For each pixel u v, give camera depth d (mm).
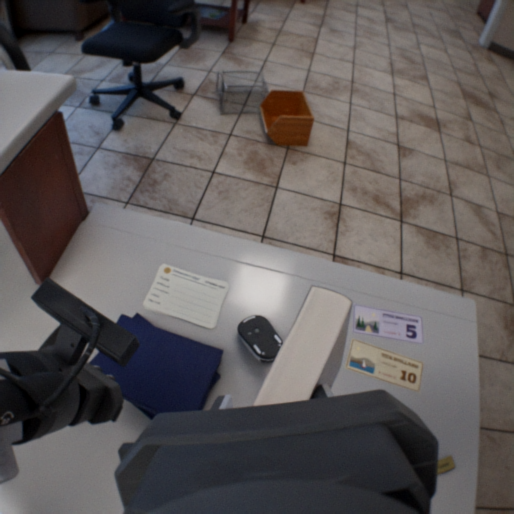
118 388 449
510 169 2436
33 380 283
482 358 1589
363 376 708
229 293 781
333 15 3598
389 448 108
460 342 765
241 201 1955
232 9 2723
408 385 703
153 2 1992
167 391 617
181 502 72
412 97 2776
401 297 815
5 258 769
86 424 609
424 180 2214
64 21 2657
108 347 373
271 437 128
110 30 1971
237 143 2204
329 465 105
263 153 2176
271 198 1987
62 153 686
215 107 2389
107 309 733
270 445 123
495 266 1903
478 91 3074
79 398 377
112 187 1930
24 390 259
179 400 611
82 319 385
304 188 2052
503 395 1492
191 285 779
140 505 94
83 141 2113
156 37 1935
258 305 772
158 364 641
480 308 1740
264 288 795
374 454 106
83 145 2096
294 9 3566
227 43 2935
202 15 2957
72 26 2689
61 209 740
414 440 125
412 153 2350
